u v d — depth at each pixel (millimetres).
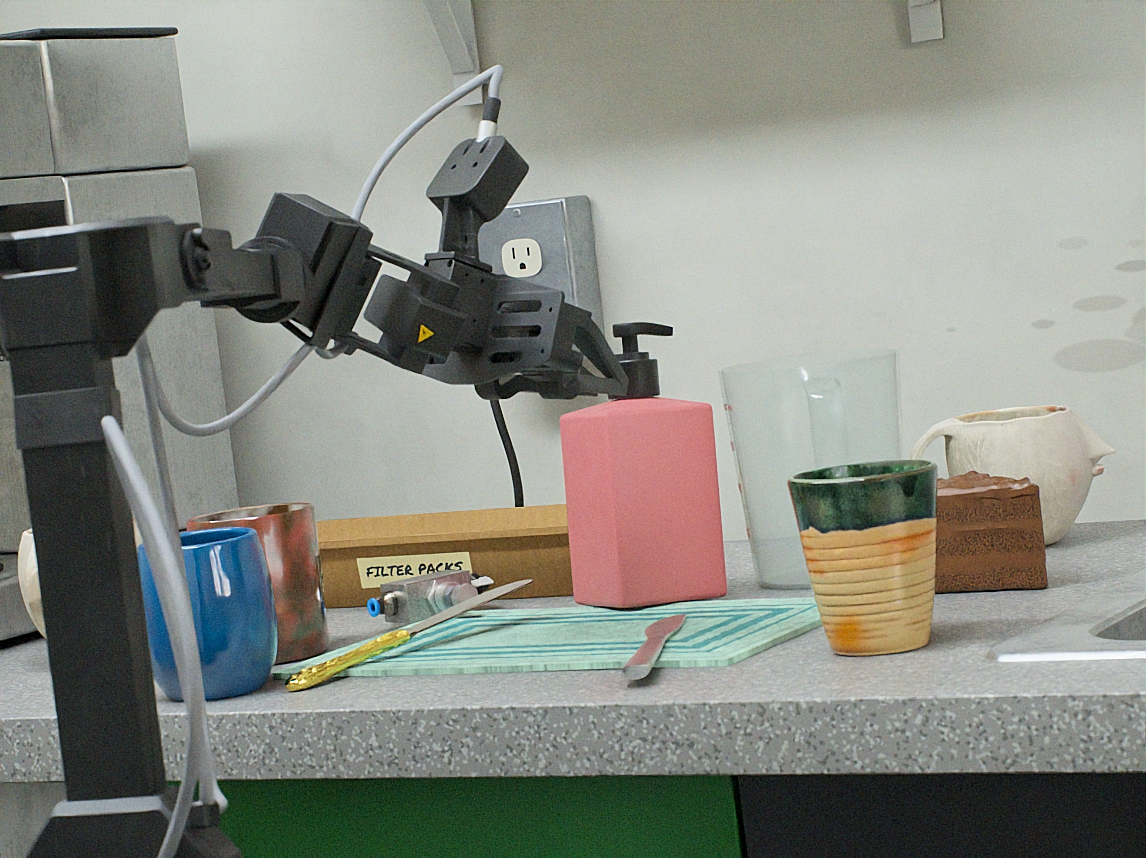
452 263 1719
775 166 2193
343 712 1674
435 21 2277
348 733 1674
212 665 1752
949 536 1833
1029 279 2109
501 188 1725
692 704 1566
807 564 1656
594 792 1648
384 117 2350
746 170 2204
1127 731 1452
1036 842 1525
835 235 2176
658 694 1599
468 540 2057
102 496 1324
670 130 2230
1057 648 1582
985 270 2124
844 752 1527
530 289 1710
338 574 2109
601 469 1899
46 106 2203
